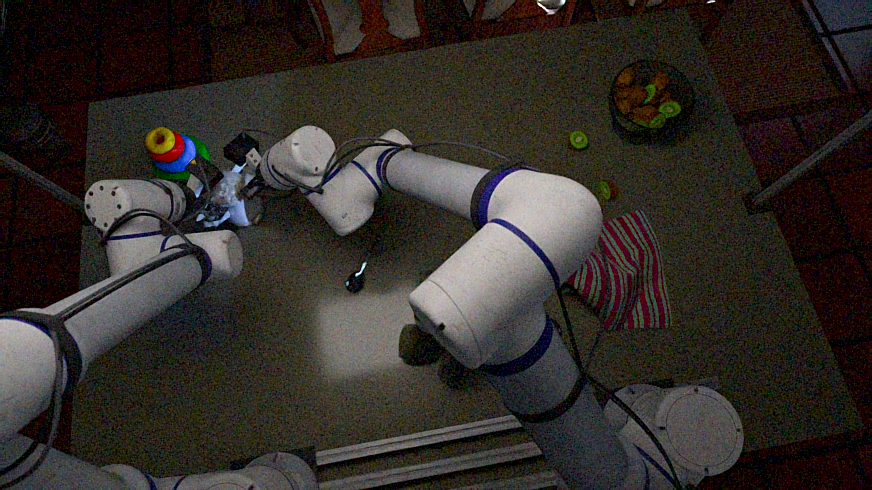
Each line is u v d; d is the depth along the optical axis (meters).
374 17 1.809
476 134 1.499
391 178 1.003
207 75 2.508
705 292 1.333
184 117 1.539
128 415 1.263
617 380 1.266
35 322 0.552
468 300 0.566
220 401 1.269
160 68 2.535
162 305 0.796
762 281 1.340
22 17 2.657
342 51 1.962
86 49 2.582
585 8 2.595
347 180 1.067
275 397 1.269
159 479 0.973
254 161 1.157
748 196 1.405
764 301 1.322
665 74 1.400
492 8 1.983
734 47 2.499
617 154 1.469
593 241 0.620
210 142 1.509
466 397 1.260
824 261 2.146
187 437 1.243
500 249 0.587
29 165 2.372
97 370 1.300
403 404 1.258
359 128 1.514
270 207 1.437
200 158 1.161
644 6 1.957
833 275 2.126
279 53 2.543
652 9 2.004
